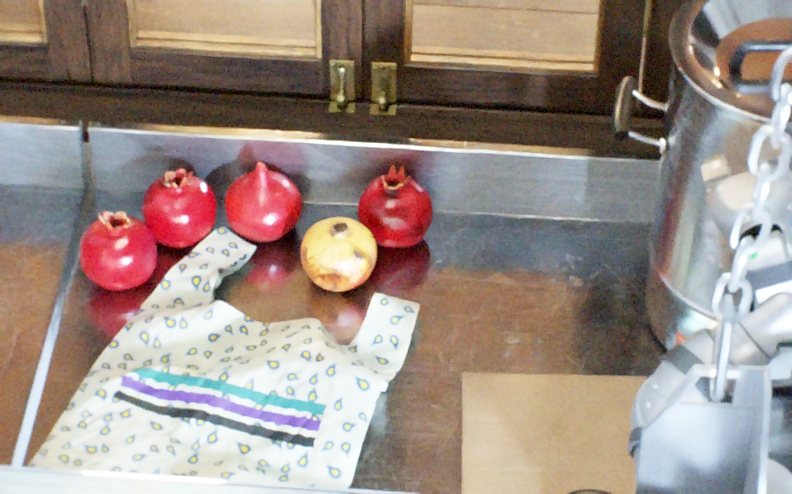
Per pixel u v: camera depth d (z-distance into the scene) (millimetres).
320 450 2520
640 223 2821
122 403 2578
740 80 2427
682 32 2440
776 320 2143
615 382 2616
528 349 2661
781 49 2424
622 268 2762
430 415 2584
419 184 2765
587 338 2675
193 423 2552
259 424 2553
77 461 2506
